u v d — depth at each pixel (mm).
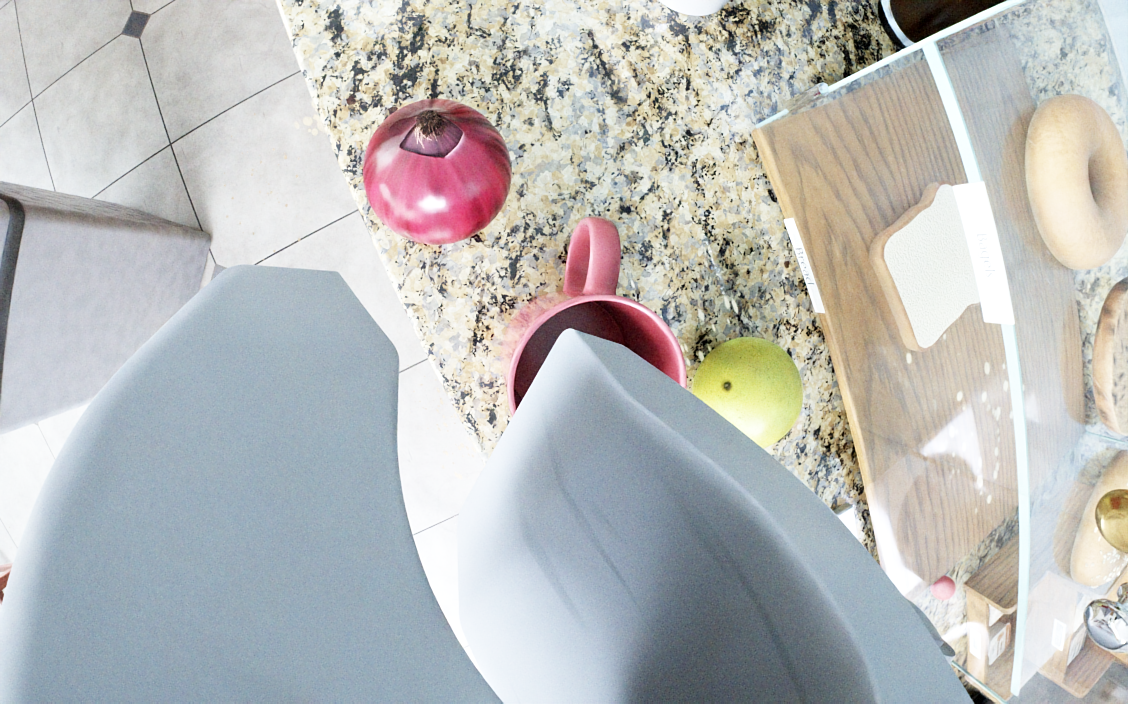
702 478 59
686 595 58
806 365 348
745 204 323
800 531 51
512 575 84
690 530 59
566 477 75
